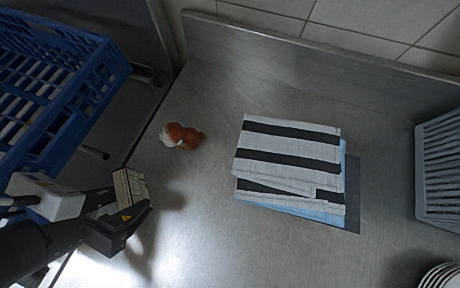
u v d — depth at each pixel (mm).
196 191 361
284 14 343
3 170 285
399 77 334
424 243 324
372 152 388
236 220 341
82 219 211
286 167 360
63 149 367
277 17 353
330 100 438
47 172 356
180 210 348
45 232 179
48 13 502
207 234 332
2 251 148
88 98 383
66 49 489
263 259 317
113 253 201
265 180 356
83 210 261
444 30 280
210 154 390
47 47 502
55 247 183
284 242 326
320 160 364
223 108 433
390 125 411
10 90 404
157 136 407
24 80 450
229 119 421
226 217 343
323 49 340
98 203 281
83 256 321
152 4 366
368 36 325
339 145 379
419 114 390
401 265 312
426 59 325
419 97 355
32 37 500
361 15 301
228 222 340
